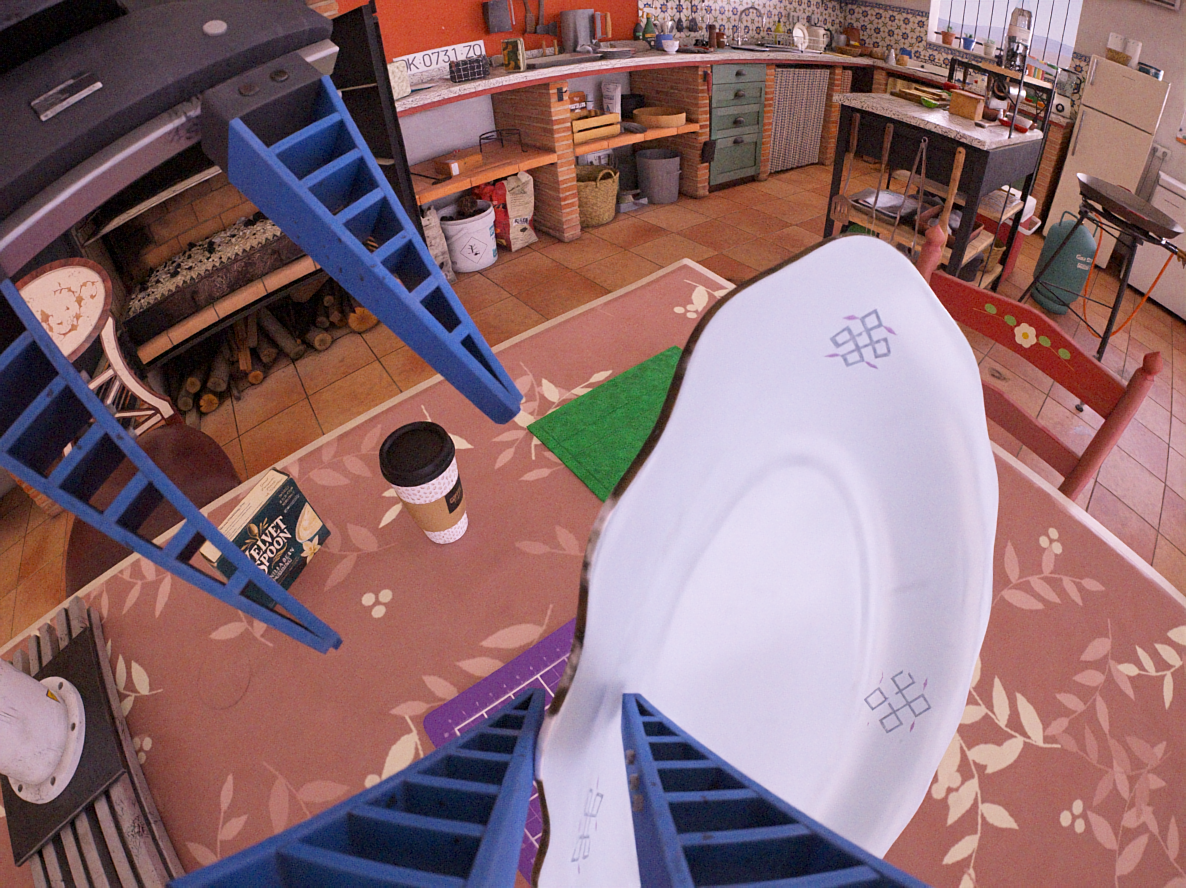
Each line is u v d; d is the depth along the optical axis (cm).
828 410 11.6
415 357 198.3
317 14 9.0
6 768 19.9
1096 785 24.4
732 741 13.2
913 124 127.3
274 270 175.2
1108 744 26.3
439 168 214.5
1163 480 126.6
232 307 167.9
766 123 290.5
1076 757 26.6
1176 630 30.4
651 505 8.2
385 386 187.2
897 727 14.3
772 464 11.8
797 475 12.2
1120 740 26.1
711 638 12.2
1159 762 23.3
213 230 183.3
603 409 57.7
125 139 6.6
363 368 196.8
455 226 224.9
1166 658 29.1
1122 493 126.2
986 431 11.1
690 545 11.3
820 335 9.5
